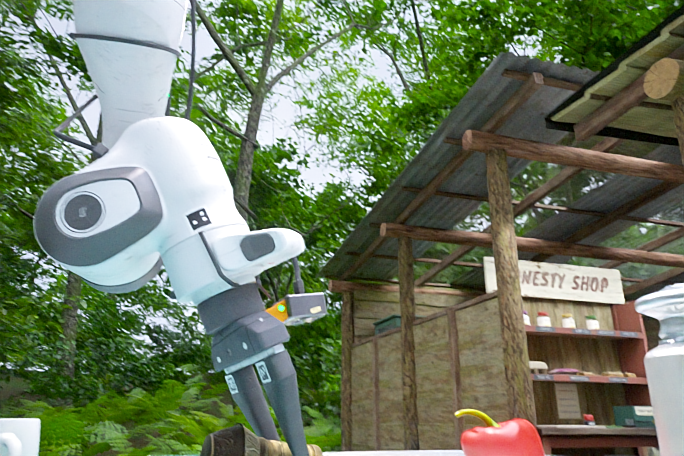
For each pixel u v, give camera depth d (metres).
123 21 0.549
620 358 3.441
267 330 0.484
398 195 4.132
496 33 11.627
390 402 4.273
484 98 3.108
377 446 4.377
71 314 16.952
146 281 0.626
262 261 0.516
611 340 3.475
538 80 2.833
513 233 2.999
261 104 12.623
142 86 0.603
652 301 0.454
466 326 3.343
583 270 3.513
